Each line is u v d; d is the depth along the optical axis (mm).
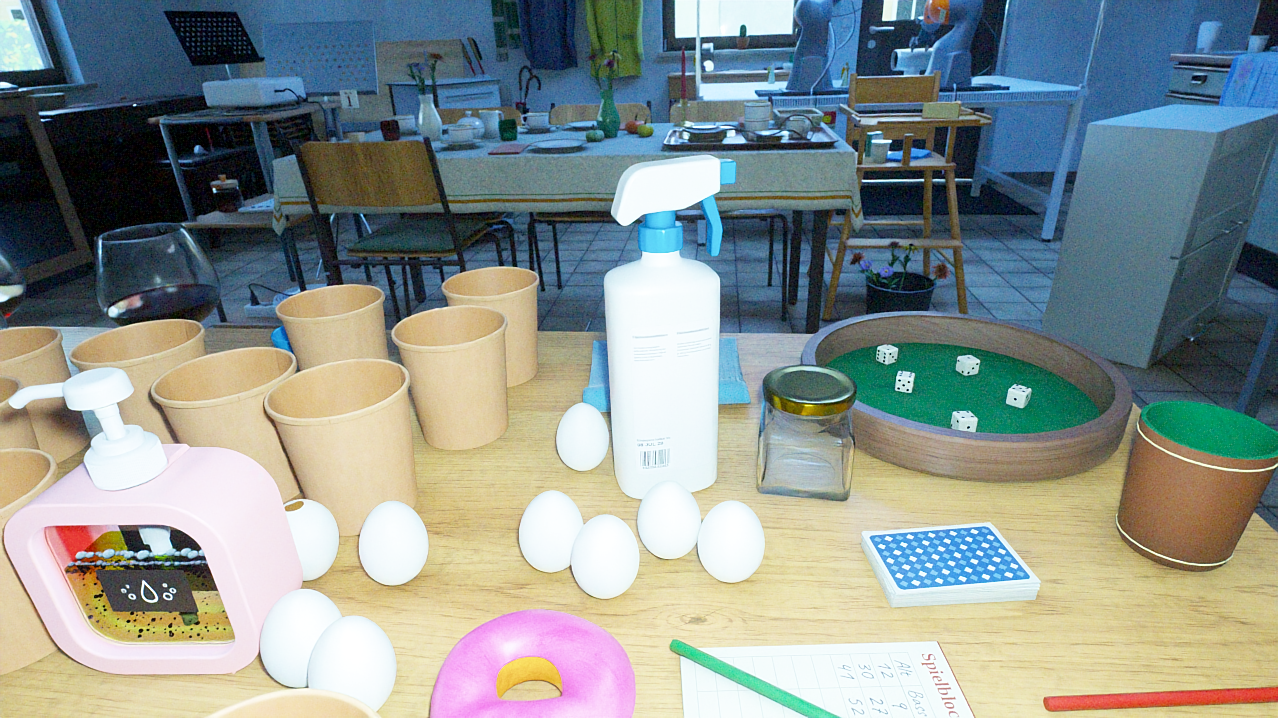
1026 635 414
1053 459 538
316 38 3151
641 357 491
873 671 388
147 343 644
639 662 405
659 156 2121
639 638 421
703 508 534
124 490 364
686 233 4168
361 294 723
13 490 449
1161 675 386
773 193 2129
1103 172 2297
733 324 2848
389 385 552
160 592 389
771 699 372
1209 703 366
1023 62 4827
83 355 598
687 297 479
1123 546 481
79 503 355
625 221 466
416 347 570
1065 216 4256
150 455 370
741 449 608
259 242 4286
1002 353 746
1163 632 413
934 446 548
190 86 5238
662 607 443
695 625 429
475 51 5061
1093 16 4673
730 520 434
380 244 2327
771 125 2674
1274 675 384
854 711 365
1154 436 444
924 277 2472
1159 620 421
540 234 4252
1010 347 738
